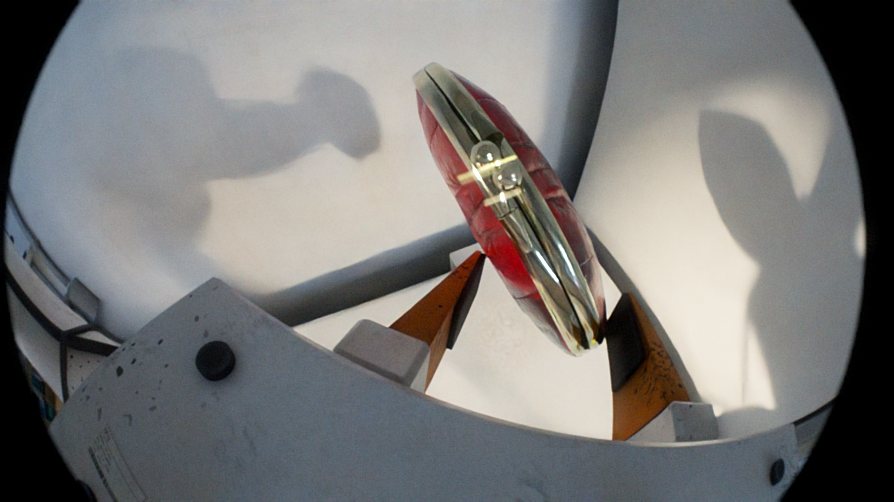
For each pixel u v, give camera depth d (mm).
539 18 228
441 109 57
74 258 143
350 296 510
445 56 244
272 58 181
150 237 233
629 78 229
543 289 53
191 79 150
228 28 136
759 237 126
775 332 100
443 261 534
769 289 115
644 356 55
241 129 217
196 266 307
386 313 351
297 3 151
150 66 110
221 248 309
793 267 80
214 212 267
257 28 151
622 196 326
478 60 258
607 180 345
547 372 281
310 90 223
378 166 324
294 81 208
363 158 307
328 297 487
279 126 236
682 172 213
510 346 308
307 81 214
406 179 355
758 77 68
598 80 321
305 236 360
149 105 137
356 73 228
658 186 257
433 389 285
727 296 179
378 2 178
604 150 328
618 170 317
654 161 250
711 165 170
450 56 246
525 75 289
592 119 381
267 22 152
